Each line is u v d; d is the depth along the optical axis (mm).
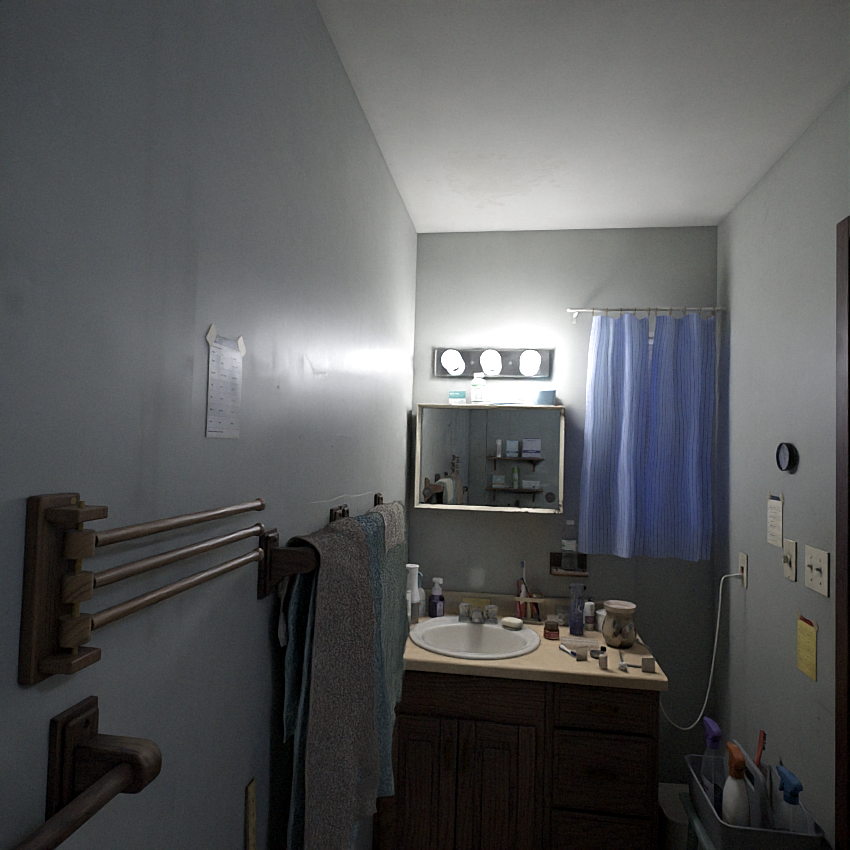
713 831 1533
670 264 2407
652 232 2422
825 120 1563
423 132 1741
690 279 2393
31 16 523
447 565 2486
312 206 1249
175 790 779
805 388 1638
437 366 2486
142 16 676
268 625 1070
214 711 879
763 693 1862
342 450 1510
